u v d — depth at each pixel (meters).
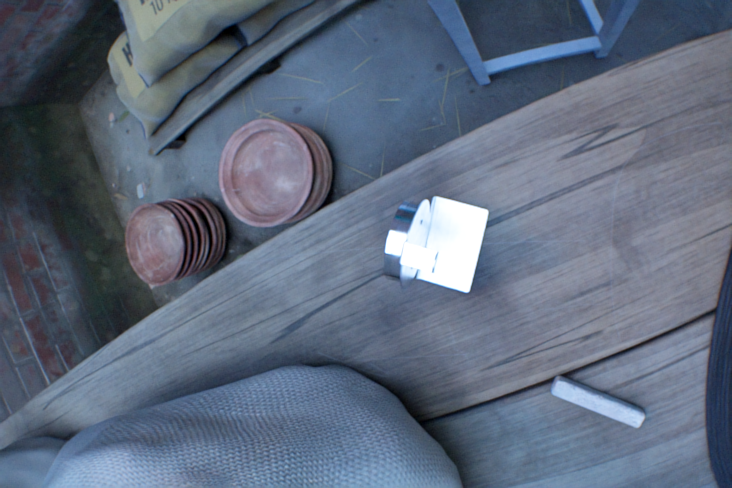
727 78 0.189
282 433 0.267
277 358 0.382
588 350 0.286
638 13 0.858
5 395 1.103
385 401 0.315
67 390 0.531
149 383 0.455
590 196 0.258
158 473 0.223
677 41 0.835
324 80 1.274
